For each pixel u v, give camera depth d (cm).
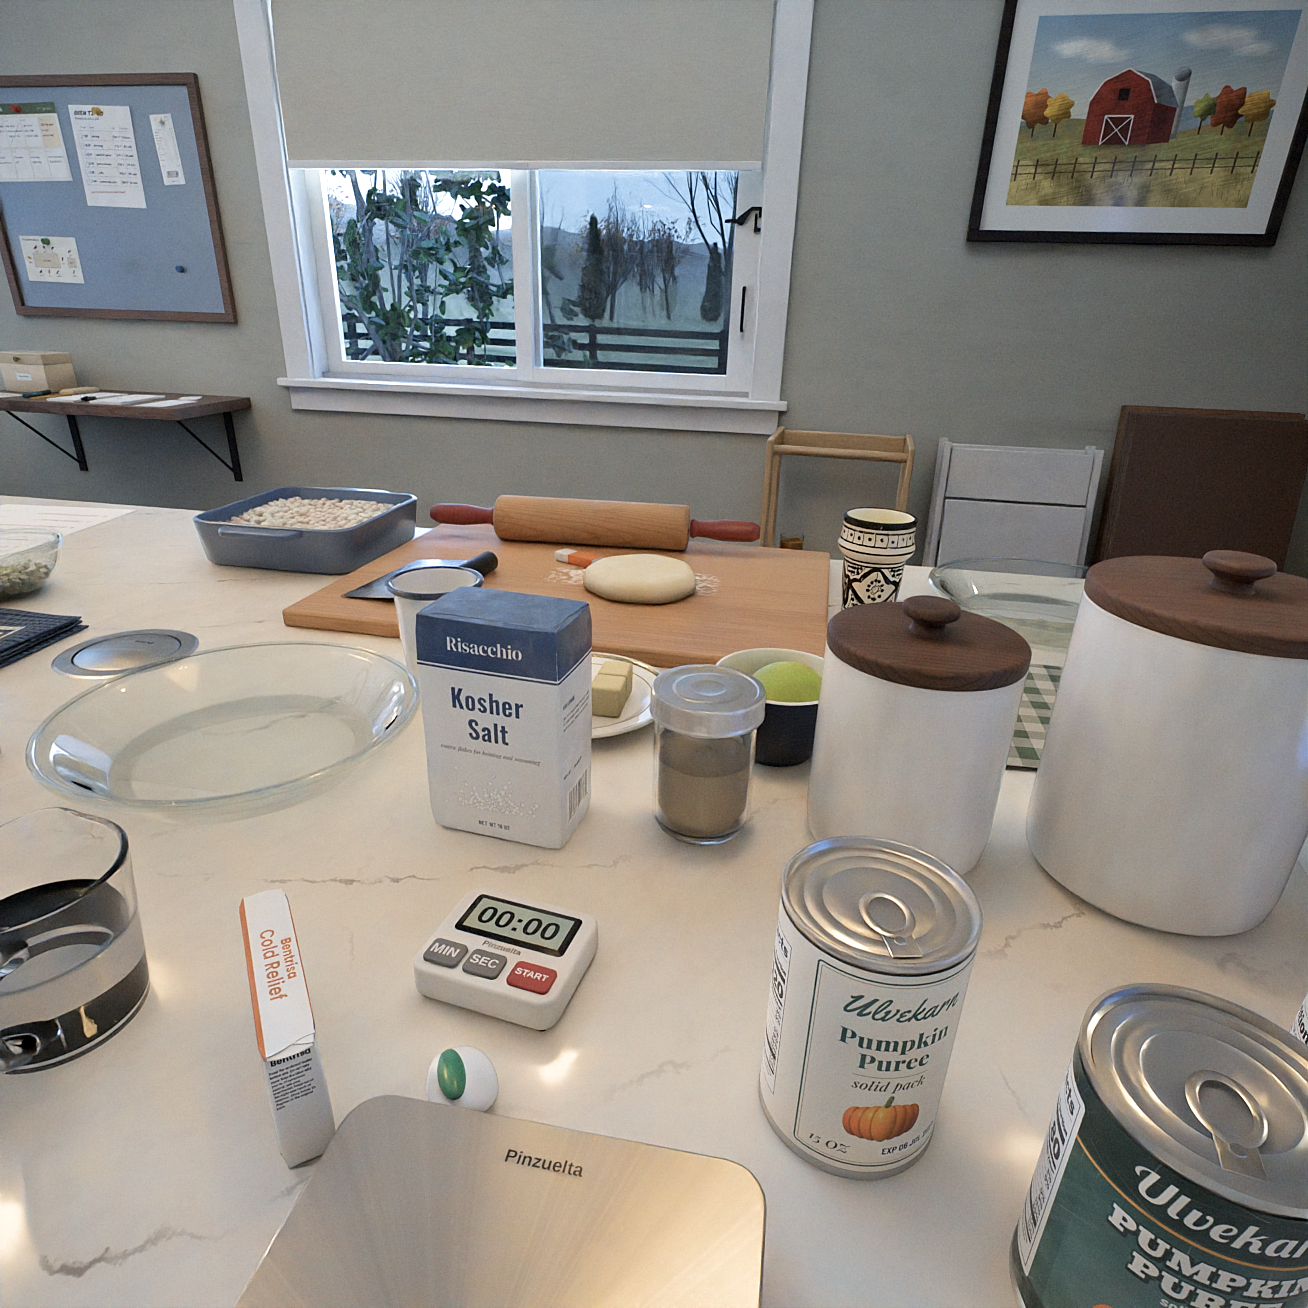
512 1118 31.8
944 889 32.5
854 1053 30.1
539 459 274.3
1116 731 43.9
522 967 39.6
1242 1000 41.9
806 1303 28.6
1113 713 43.9
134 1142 33.3
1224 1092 24.3
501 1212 28.5
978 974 43.0
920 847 47.4
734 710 48.2
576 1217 28.5
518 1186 29.4
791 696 59.6
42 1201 31.0
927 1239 30.6
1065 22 204.3
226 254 266.2
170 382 287.8
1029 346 234.8
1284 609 41.1
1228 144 207.8
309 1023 31.5
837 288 237.9
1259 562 42.6
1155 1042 25.9
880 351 242.4
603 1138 31.2
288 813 54.6
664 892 48.3
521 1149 30.7
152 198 262.6
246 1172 32.3
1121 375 233.4
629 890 48.4
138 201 263.7
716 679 52.2
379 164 245.6
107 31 246.7
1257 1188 21.7
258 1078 36.1
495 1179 29.6
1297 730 39.7
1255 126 205.5
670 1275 26.8
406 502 112.5
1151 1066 25.1
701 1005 40.6
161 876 48.4
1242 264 218.1
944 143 219.6
